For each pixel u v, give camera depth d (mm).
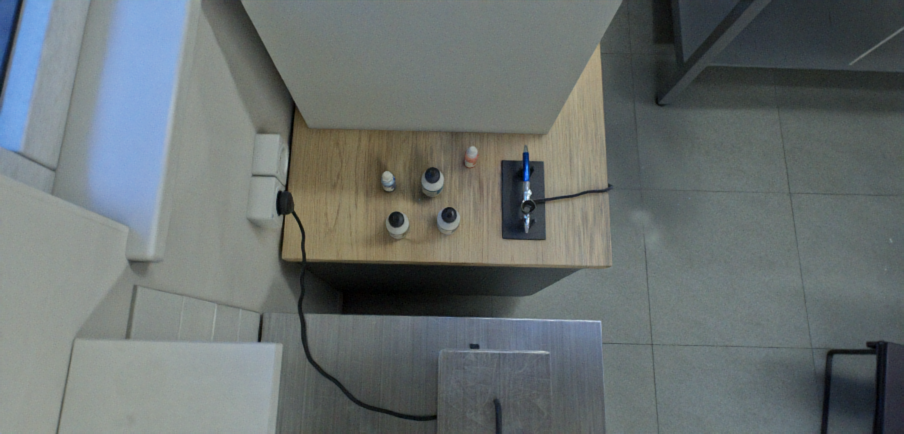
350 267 1188
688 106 1970
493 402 740
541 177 1057
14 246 378
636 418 1711
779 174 1910
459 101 951
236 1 789
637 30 2043
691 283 1815
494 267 1138
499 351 757
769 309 1796
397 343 908
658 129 1948
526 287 1476
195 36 597
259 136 885
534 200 1036
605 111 1963
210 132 708
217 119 730
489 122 1035
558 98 930
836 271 1828
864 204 1885
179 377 435
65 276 432
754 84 1993
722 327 1781
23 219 386
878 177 1909
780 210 1878
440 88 905
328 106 983
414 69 846
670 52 2022
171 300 599
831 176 1909
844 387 1738
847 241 1853
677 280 1817
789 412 1719
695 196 1888
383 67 842
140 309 535
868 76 2004
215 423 427
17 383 384
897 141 1943
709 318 1788
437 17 712
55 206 418
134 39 570
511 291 1583
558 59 807
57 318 424
